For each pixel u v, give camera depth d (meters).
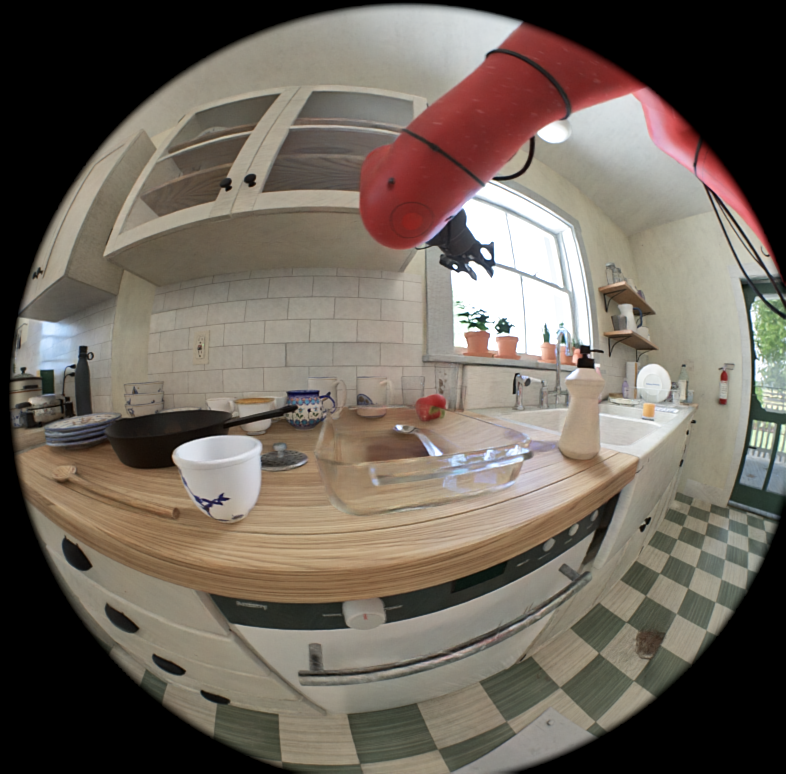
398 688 0.211
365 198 0.175
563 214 0.961
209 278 0.542
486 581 0.204
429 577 0.134
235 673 0.113
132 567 0.061
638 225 1.114
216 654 0.107
